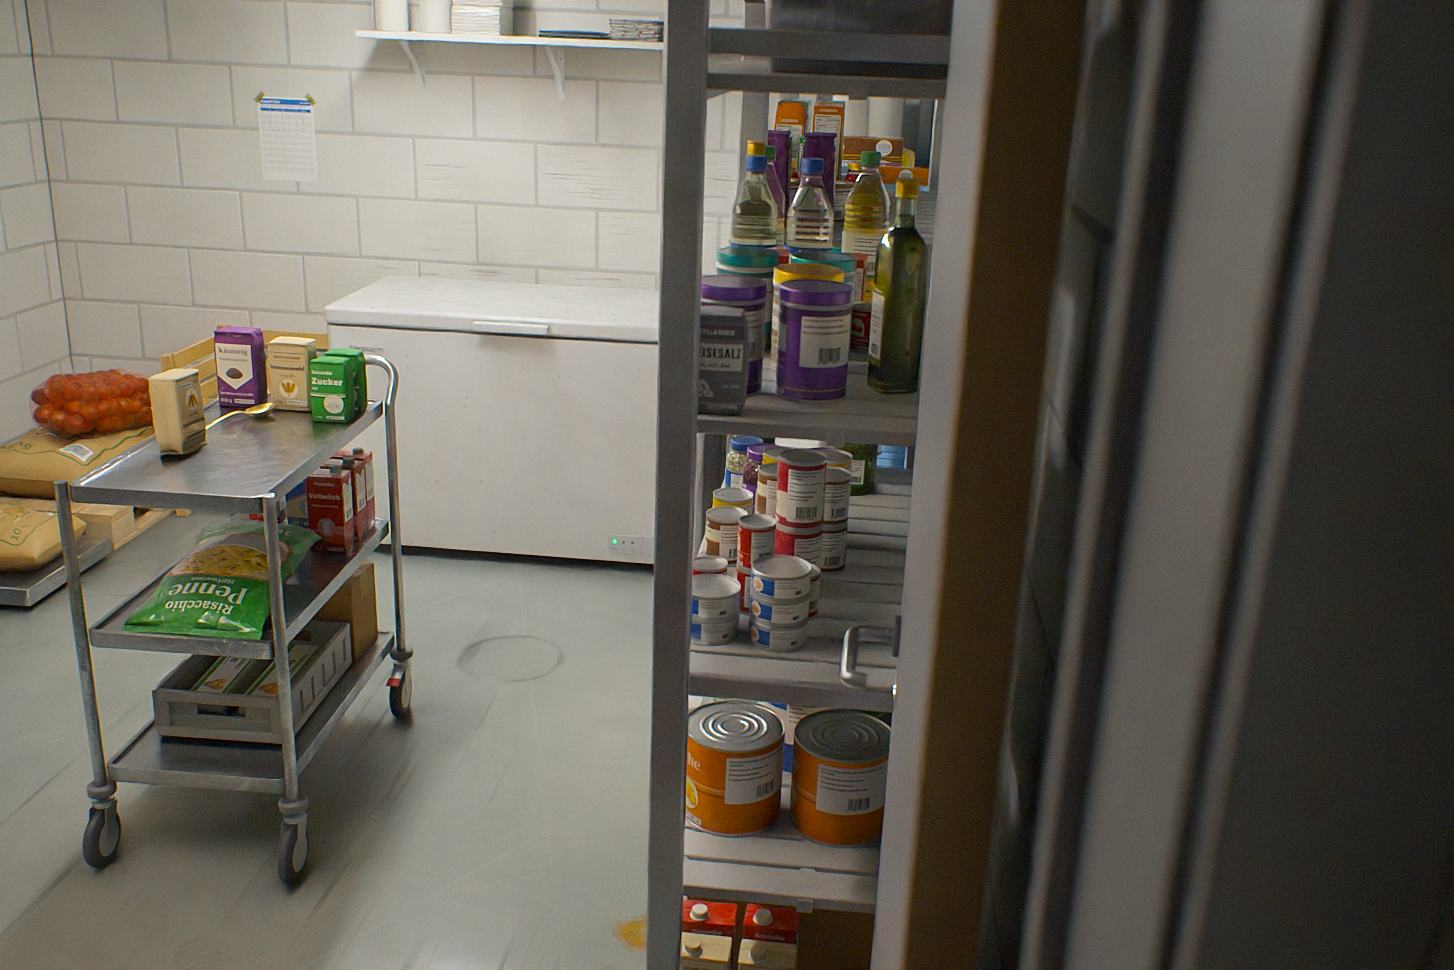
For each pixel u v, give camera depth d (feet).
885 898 4.016
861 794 6.452
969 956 2.281
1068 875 1.823
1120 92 4.012
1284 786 1.235
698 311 5.226
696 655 6.017
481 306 14.266
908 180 5.685
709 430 5.481
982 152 1.857
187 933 8.615
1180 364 1.431
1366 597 1.168
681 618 5.651
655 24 14.044
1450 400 1.106
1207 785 1.288
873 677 5.876
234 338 10.182
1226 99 1.319
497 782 10.474
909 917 2.273
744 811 6.552
